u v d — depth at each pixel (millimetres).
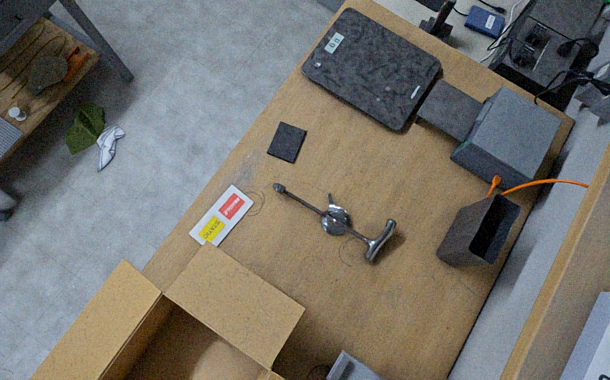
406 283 795
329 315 772
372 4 964
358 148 865
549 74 951
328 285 787
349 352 756
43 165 1734
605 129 771
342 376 732
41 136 1767
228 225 804
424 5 1160
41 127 1778
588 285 291
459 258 728
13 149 1572
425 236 822
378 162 859
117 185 1727
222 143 1801
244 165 842
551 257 682
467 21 1134
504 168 770
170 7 1971
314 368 746
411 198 842
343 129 875
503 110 781
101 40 1554
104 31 1919
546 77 949
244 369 734
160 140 1790
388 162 860
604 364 257
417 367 755
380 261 804
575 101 988
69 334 633
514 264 785
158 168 1756
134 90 1847
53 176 1724
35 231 1660
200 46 1923
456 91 853
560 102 1079
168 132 1802
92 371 592
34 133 1769
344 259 802
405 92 880
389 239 817
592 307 287
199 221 803
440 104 843
